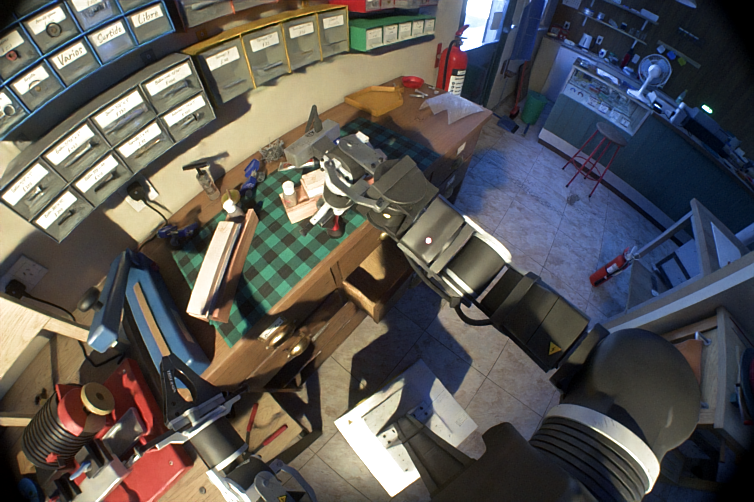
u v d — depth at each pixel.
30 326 0.198
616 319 1.044
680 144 1.175
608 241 1.627
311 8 0.480
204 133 0.542
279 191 0.619
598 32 2.054
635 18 1.602
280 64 0.486
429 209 0.282
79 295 0.427
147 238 0.547
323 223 0.418
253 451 0.816
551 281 1.454
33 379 0.308
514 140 2.256
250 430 0.866
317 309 0.680
